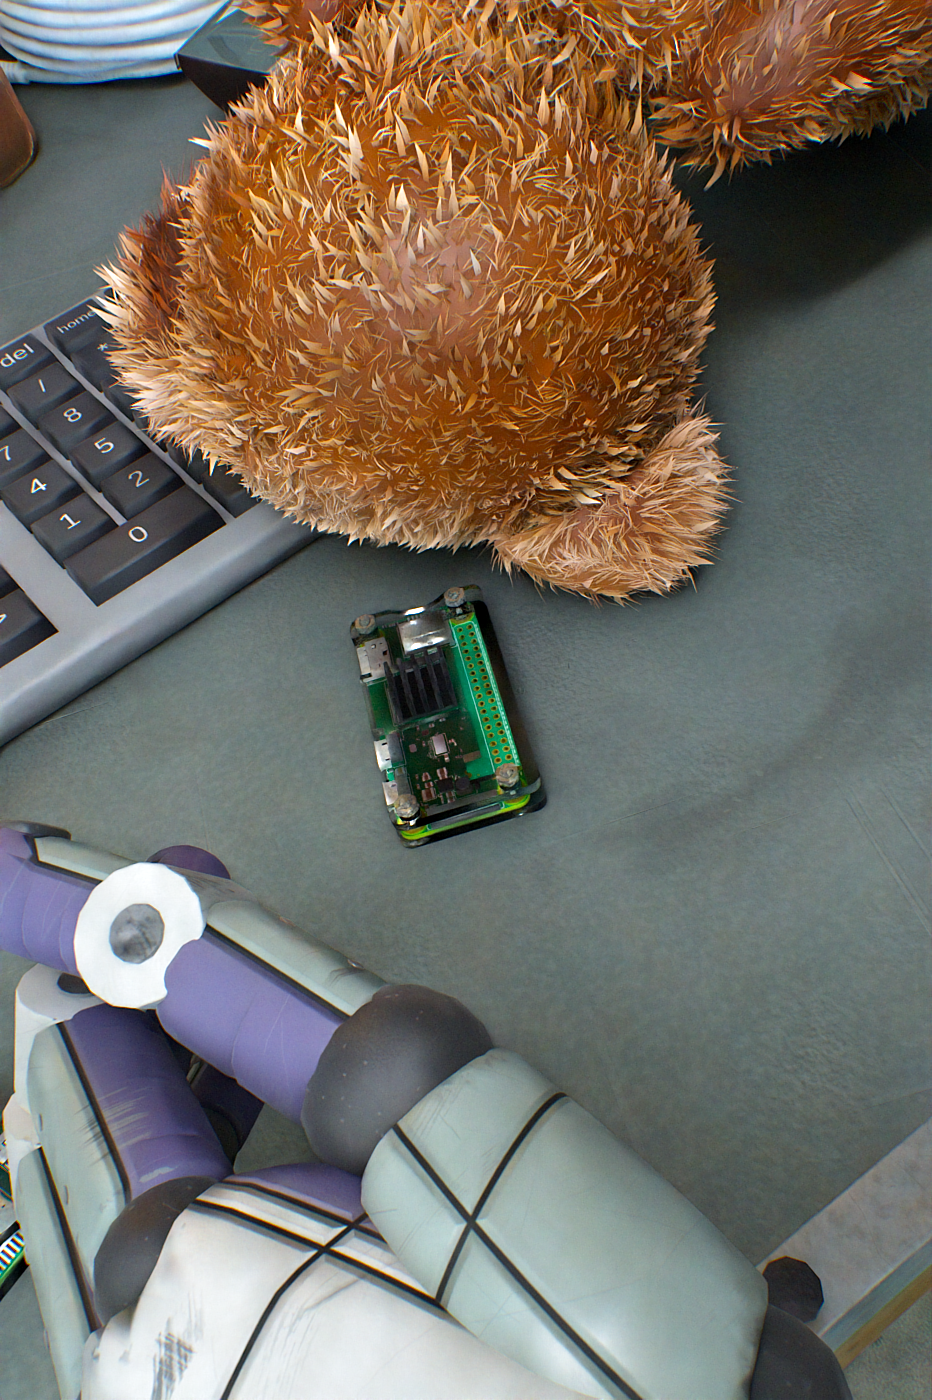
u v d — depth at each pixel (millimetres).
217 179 285
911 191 395
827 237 391
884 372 350
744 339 371
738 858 268
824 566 312
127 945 151
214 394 294
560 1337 118
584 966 260
